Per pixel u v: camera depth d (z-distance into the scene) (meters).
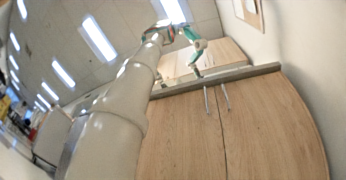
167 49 2.355
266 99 0.449
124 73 0.325
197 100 0.622
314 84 0.274
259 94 0.483
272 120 0.379
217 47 1.413
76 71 2.877
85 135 0.182
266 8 0.450
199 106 0.590
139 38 2.192
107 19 1.851
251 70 0.548
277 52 0.543
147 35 0.671
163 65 1.630
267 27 0.546
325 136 0.195
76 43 2.194
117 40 2.219
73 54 2.428
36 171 0.500
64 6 1.405
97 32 2.102
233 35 1.420
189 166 0.412
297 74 0.396
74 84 3.414
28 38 1.651
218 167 0.366
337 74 0.121
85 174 0.133
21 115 4.707
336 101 0.140
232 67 1.144
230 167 0.348
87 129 0.192
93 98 3.082
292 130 0.307
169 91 0.709
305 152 0.225
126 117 0.231
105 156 0.167
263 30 0.604
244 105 0.485
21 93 4.569
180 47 2.301
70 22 1.752
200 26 1.938
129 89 0.288
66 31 1.902
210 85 0.649
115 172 0.163
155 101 0.754
